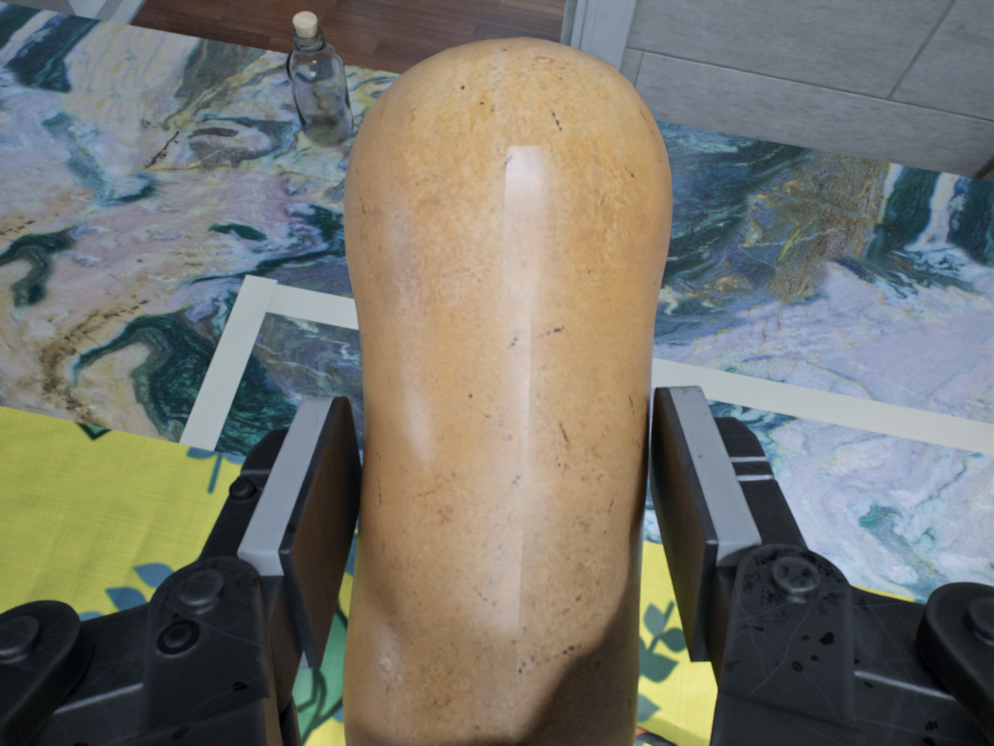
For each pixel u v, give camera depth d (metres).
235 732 0.066
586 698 0.108
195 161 0.565
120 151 0.566
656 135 0.123
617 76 0.121
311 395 0.486
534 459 0.108
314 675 0.413
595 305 0.113
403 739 0.107
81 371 0.487
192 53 0.612
